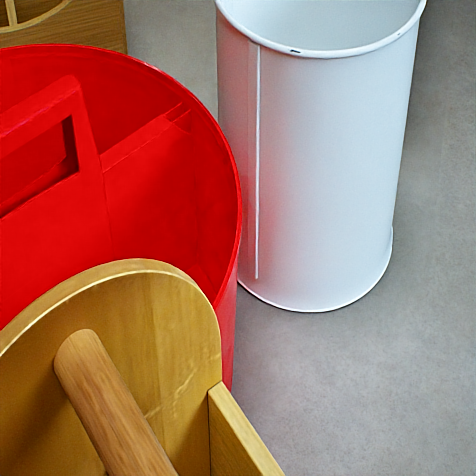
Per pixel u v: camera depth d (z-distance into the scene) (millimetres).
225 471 505
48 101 577
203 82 953
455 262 776
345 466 644
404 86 651
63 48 731
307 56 588
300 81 606
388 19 726
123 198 670
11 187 800
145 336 425
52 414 408
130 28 1024
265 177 670
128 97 739
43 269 634
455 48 990
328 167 649
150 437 358
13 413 390
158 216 709
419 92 937
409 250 786
